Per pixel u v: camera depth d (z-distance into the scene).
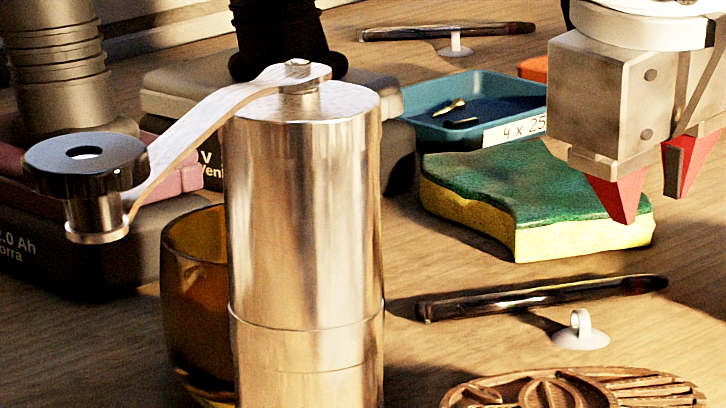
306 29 0.974
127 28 1.259
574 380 0.726
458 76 1.144
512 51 1.259
